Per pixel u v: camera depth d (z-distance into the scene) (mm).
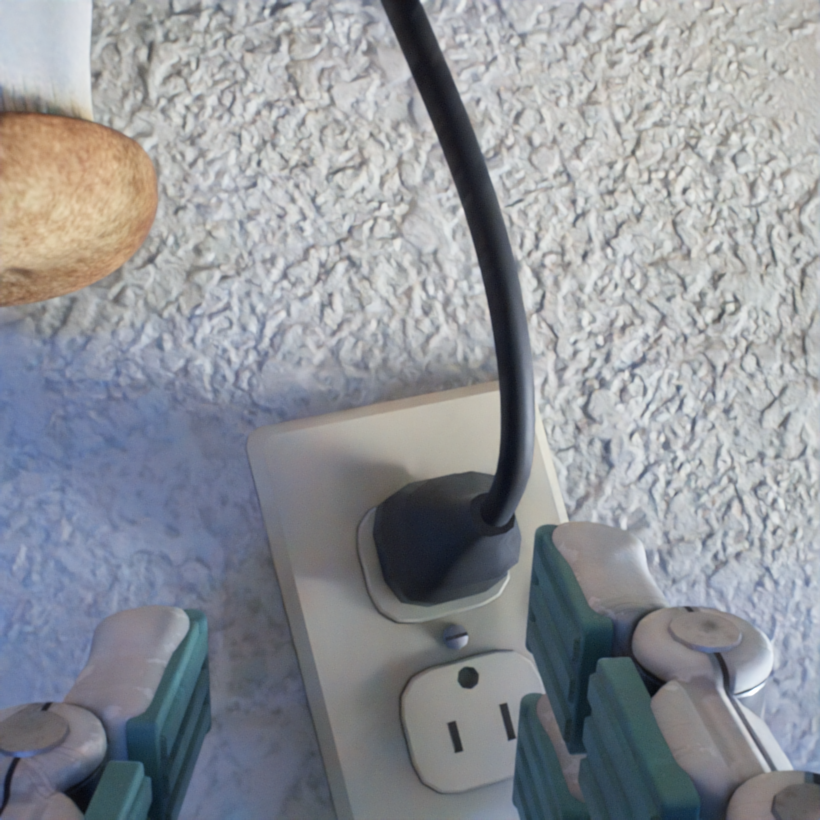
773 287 314
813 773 106
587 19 311
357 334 279
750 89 322
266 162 279
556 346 293
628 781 110
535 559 150
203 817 251
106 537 255
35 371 257
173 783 136
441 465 274
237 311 272
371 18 293
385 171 288
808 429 309
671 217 308
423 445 273
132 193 189
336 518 265
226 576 261
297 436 265
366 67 291
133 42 275
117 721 130
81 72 194
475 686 265
